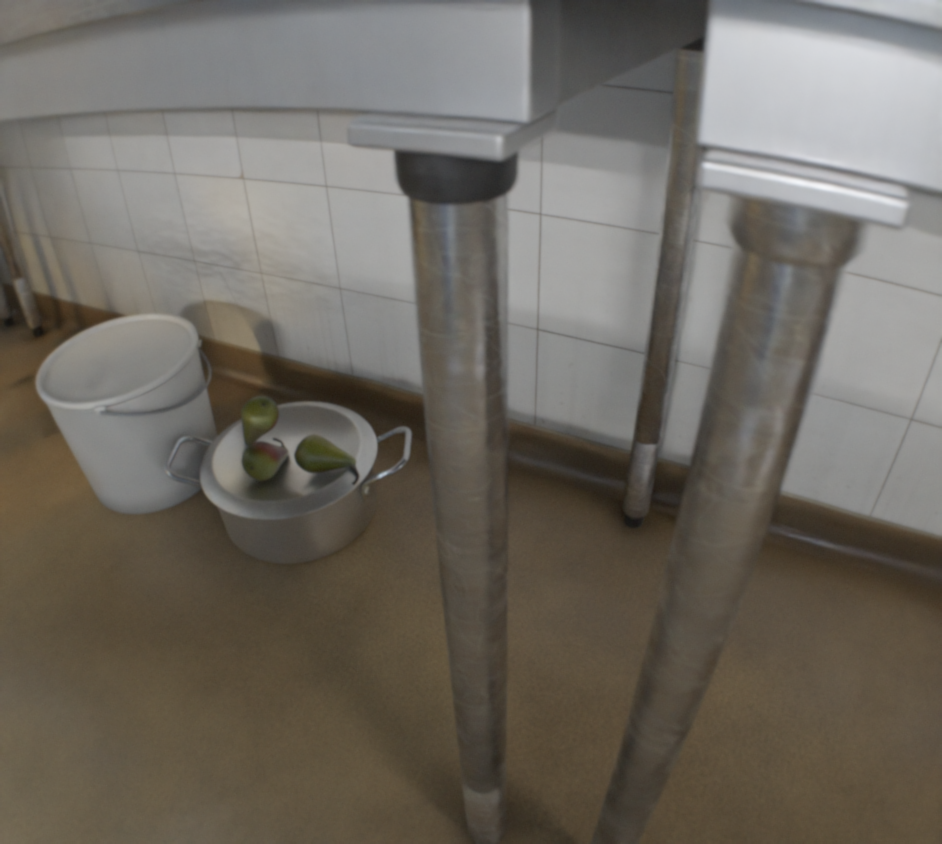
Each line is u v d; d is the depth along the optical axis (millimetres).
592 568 1096
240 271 1365
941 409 889
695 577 335
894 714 848
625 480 1223
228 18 275
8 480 1277
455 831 761
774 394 261
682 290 888
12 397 1528
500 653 483
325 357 1396
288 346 1429
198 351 1279
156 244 1438
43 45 332
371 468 1162
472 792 626
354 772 823
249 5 267
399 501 1229
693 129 754
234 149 1189
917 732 821
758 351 253
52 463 1321
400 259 1171
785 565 1084
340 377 1403
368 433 1172
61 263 1664
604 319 1064
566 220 997
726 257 920
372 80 266
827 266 224
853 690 888
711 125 221
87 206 1477
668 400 1096
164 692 907
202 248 1377
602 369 1119
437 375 334
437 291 304
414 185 274
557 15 248
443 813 780
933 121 186
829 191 202
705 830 747
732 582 331
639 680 426
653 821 762
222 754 835
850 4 149
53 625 991
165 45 297
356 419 1200
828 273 229
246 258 1336
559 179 964
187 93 309
